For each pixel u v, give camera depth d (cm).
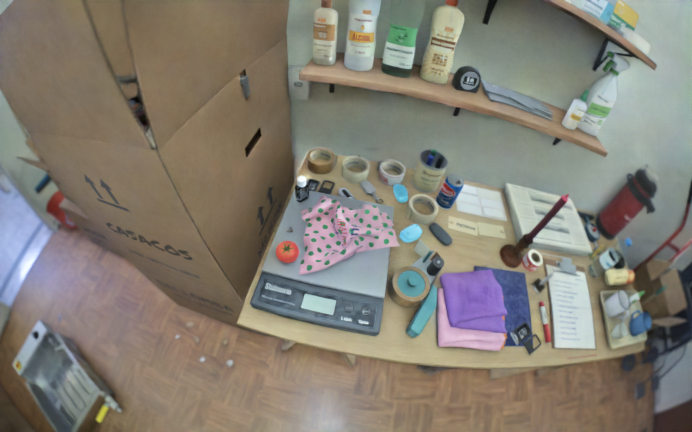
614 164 73.4
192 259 64.1
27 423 50.8
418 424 94.8
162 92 32.1
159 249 66.4
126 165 39.5
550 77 63.0
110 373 96.5
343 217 72.7
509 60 64.6
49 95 28.4
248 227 78.3
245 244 78.2
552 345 54.3
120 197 49.4
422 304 62.2
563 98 65.9
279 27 65.8
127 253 82.8
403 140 97.2
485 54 66.0
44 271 127.0
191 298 103.7
